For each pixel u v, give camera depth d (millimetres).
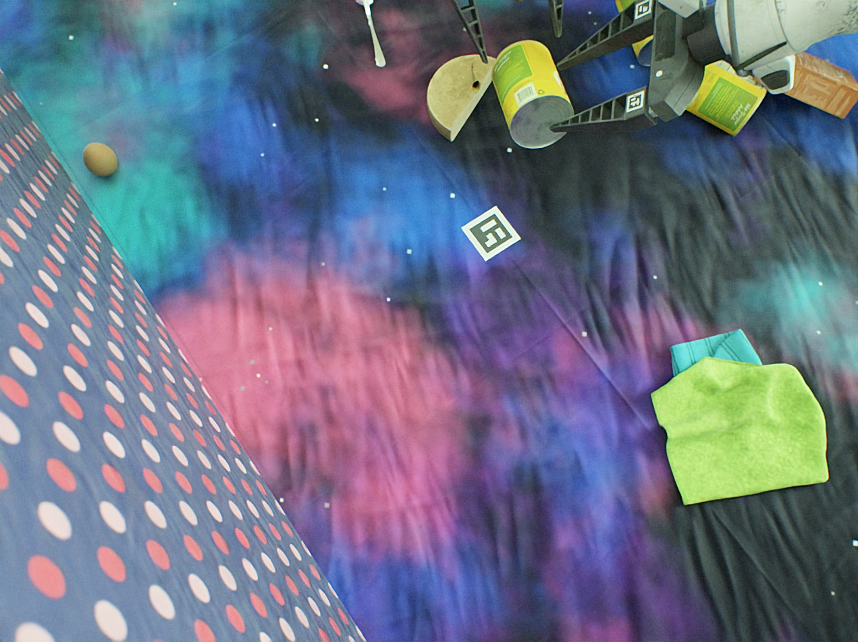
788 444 803
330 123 921
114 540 368
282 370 832
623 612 763
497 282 864
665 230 885
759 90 855
